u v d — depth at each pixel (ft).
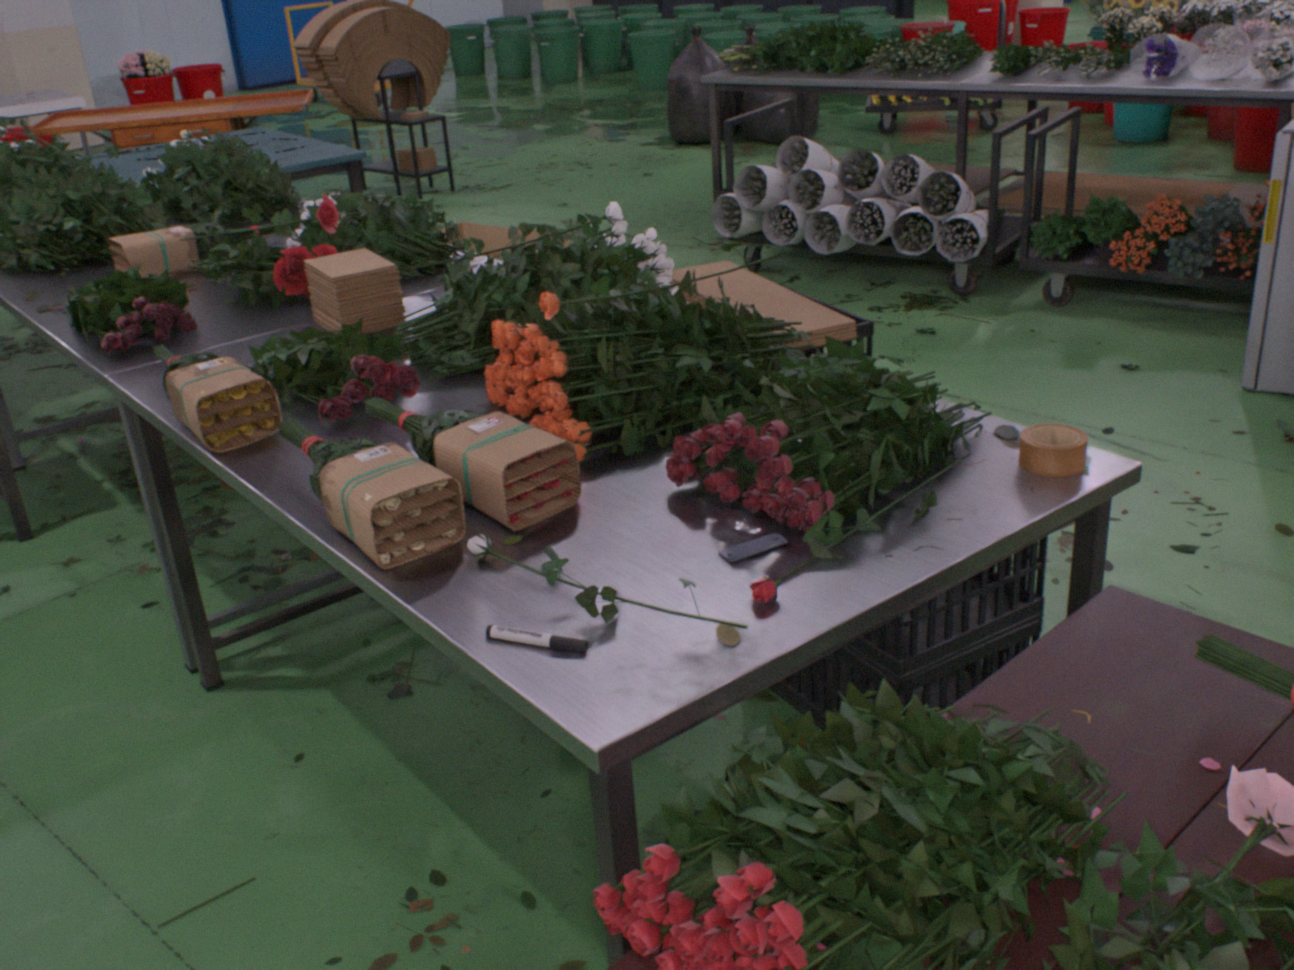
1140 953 3.741
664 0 50.588
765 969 3.502
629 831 5.071
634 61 37.806
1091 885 3.762
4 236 11.867
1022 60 19.216
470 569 6.004
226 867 8.114
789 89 20.720
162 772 9.068
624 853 5.092
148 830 8.497
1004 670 5.306
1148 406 13.869
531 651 5.316
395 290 9.443
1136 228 17.329
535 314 7.762
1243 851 4.036
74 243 11.914
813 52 20.586
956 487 6.452
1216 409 13.672
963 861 3.800
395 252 10.907
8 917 7.833
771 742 4.282
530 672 5.172
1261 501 11.691
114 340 9.224
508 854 8.048
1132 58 19.418
